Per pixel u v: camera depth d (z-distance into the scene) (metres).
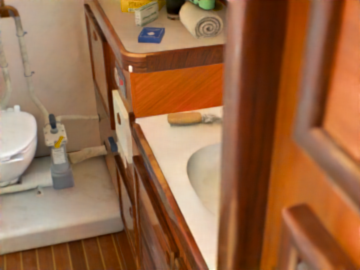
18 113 2.276
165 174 1.334
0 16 2.199
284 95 0.382
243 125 0.396
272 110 0.396
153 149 1.431
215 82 1.581
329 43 0.279
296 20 0.345
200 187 1.472
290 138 0.385
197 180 1.465
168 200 1.209
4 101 2.394
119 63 1.634
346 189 0.283
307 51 0.296
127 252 2.228
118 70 1.651
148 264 1.705
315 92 0.298
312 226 0.355
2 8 2.174
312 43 0.290
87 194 2.379
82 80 2.485
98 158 2.622
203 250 1.104
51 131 2.269
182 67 1.506
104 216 2.259
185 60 1.496
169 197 1.213
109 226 2.286
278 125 0.401
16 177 2.199
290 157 0.391
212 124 1.542
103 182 2.454
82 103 2.552
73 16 2.307
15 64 2.352
